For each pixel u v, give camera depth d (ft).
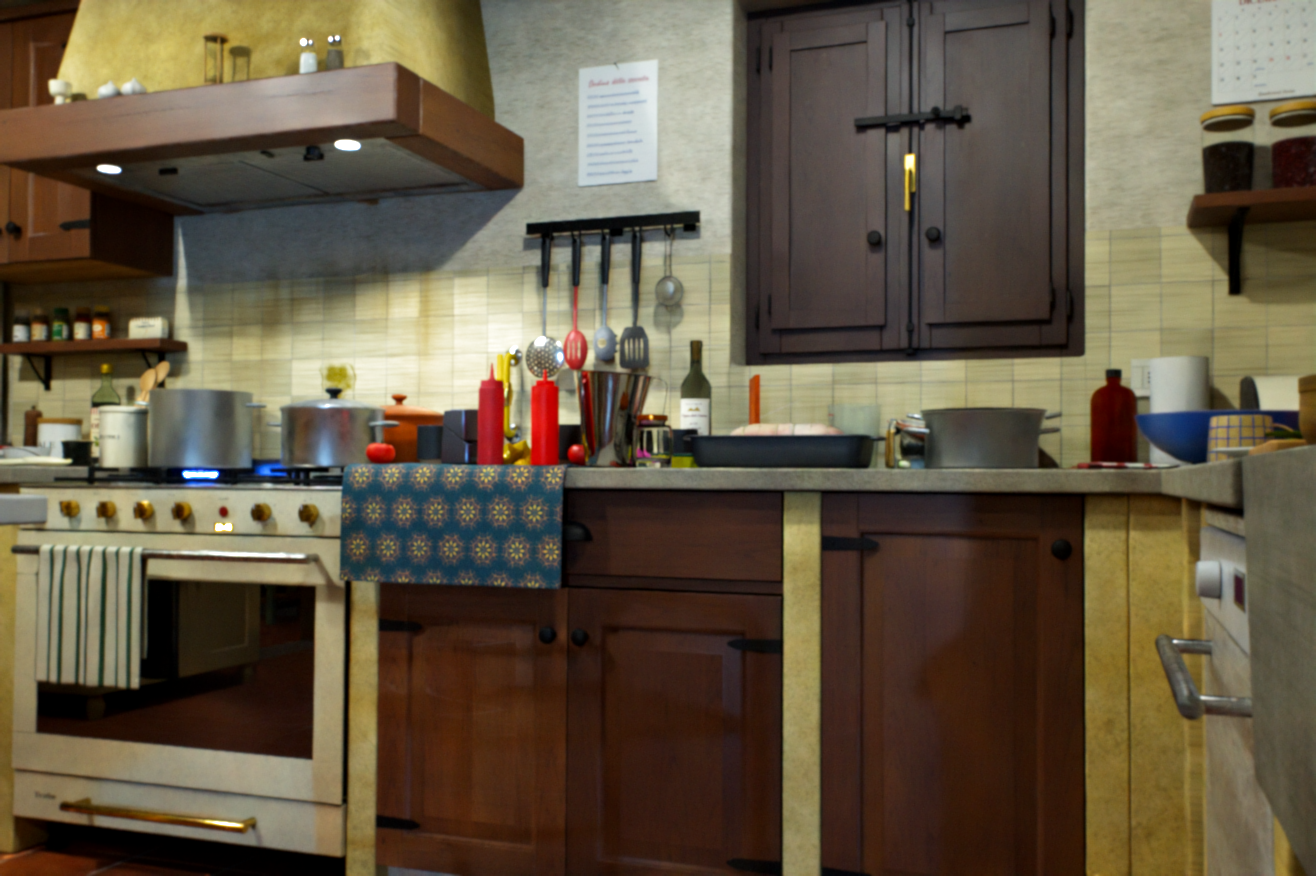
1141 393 8.301
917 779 6.873
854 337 9.395
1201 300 8.219
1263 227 8.103
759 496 7.233
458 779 7.874
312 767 8.207
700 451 7.587
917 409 8.844
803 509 7.139
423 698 7.986
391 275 10.409
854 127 9.410
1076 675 6.595
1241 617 3.554
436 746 7.936
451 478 7.777
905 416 8.872
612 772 7.523
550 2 9.998
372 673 8.114
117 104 9.001
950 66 9.172
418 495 7.840
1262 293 8.093
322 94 8.384
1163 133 8.359
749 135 9.789
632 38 9.737
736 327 9.533
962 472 6.737
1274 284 8.070
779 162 9.581
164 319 11.008
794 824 7.104
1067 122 8.953
